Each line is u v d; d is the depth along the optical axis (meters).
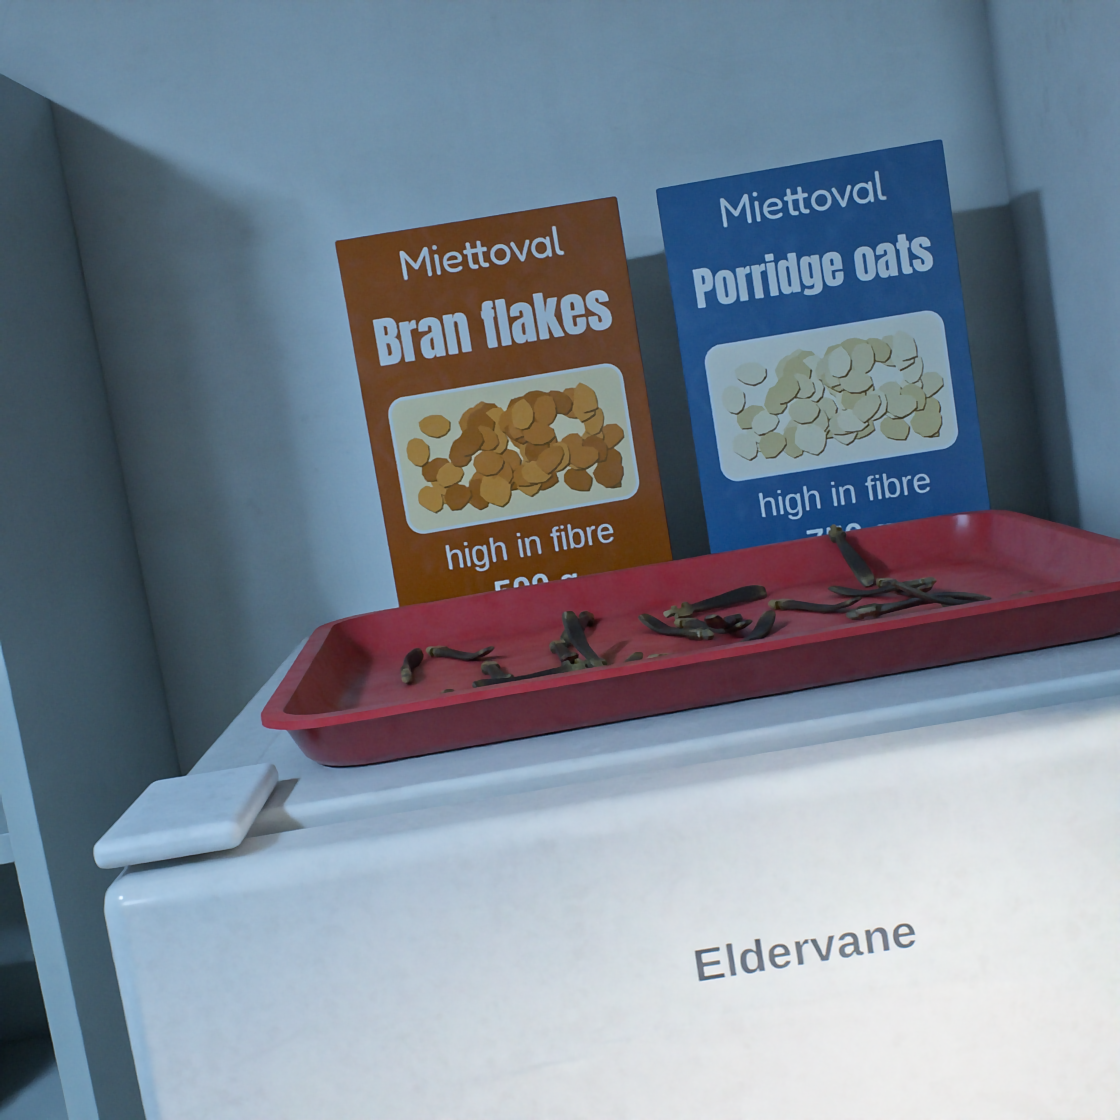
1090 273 1.080
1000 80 1.205
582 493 1.103
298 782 0.747
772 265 1.082
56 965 0.949
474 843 0.642
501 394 1.092
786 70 1.218
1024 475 1.256
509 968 0.647
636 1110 0.654
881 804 0.641
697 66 1.217
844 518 1.100
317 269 1.230
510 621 1.042
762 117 1.222
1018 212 1.213
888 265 1.076
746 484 1.102
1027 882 0.646
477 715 0.746
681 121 1.221
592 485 1.103
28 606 0.983
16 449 1.007
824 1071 0.654
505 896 0.643
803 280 1.082
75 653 1.058
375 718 0.741
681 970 0.648
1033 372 1.241
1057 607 0.752
